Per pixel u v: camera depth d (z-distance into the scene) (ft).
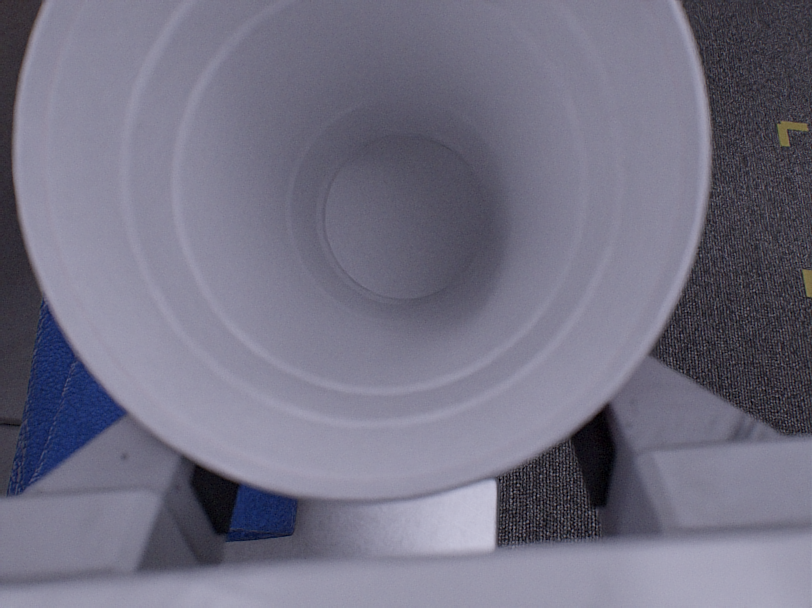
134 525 0.210
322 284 0.502
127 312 0.263
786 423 4.250
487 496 1.101
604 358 0.239
